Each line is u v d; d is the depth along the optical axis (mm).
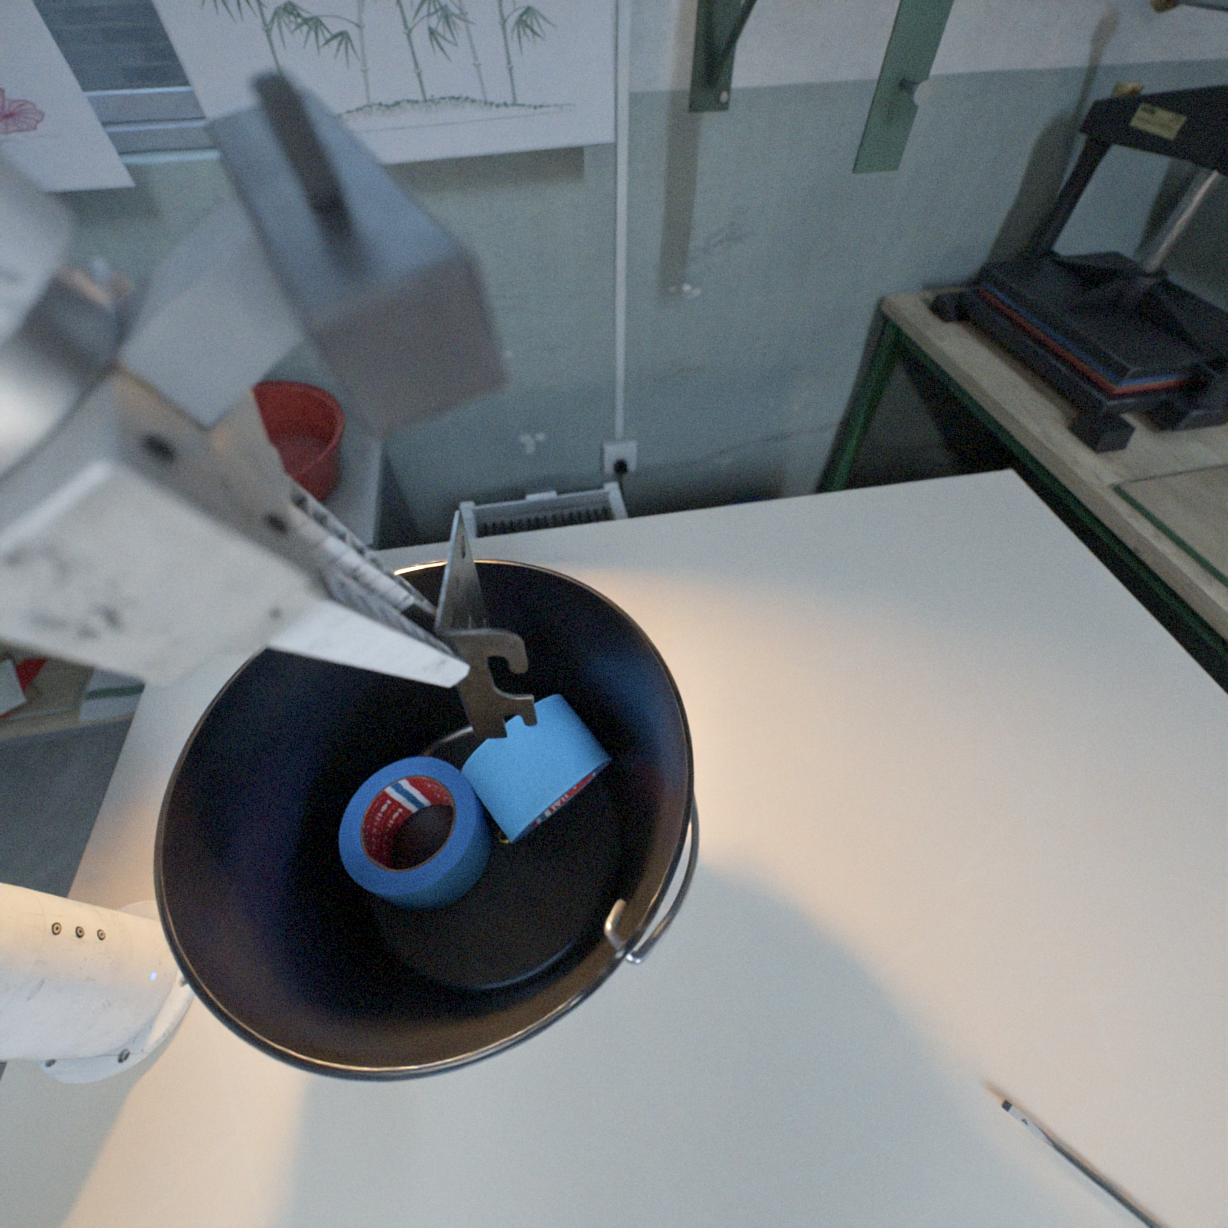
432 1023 364
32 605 109
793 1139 416
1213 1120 420
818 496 843
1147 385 929
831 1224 390
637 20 874
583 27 748
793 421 1548
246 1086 437
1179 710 625
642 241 1122
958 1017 459
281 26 698
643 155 1011
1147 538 815
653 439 1507
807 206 1128
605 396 1379
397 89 762
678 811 363
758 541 787
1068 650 674
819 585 738
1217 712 623
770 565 760
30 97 704
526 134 824
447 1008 413
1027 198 1197
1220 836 543
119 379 119
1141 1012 460
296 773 461
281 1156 413
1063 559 762
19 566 103
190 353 124
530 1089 434
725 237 1145
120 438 106
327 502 1109
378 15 706
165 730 620
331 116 139
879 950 488
